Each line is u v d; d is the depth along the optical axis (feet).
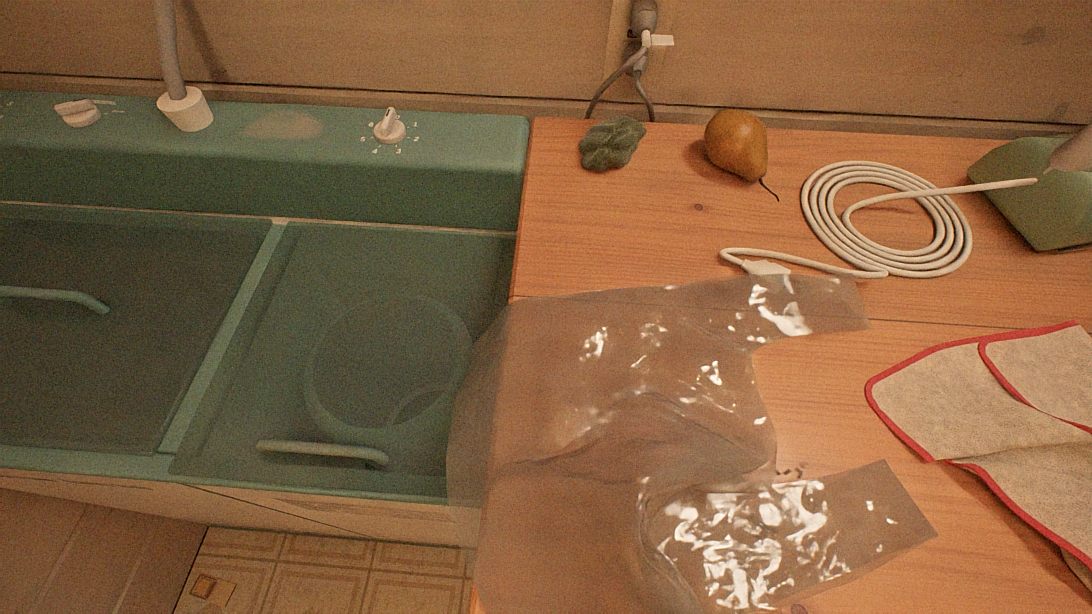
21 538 2.369
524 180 1.697
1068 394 1.228
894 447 1.165
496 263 2.124
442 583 3.510
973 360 1.287
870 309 1.385
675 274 1.453
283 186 1.820
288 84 1.980
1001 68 1.694
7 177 1.901
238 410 1.742
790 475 1.128
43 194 1.977
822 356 1.301
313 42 1.812
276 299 1.935
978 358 1.291
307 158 1.694
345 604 3.437
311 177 1.765
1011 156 1.500
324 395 2.084
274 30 1.783
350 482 1.427
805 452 1.158
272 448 1.346
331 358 2.146
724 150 1.582
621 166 1.696
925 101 1.824
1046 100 1.783
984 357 1.284
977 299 1.405
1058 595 0.996
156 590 3.238
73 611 2.662
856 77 1.764
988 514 1.082
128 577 3.008
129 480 1.572
